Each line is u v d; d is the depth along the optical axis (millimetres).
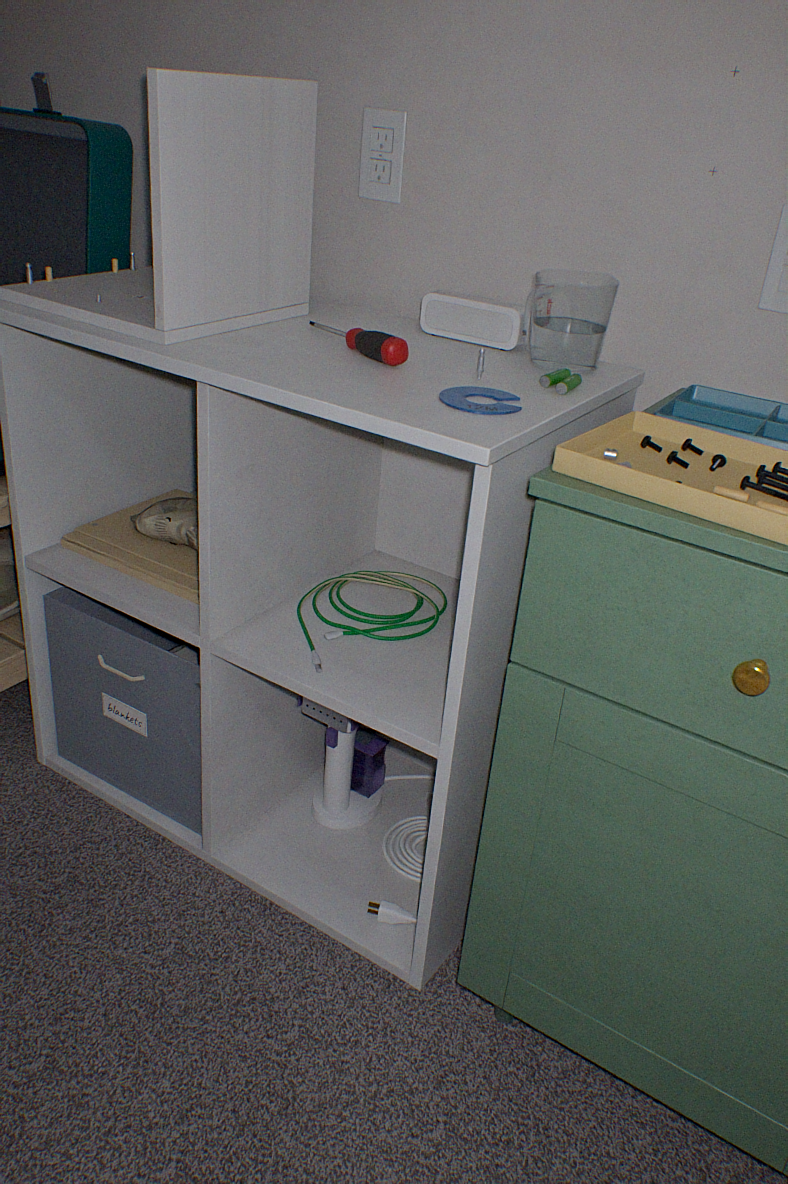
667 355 1205
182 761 1419
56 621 1466
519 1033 1221
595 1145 1099
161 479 1616
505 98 1205
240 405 1158
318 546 1402
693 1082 1017
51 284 1293
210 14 1398
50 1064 1133
